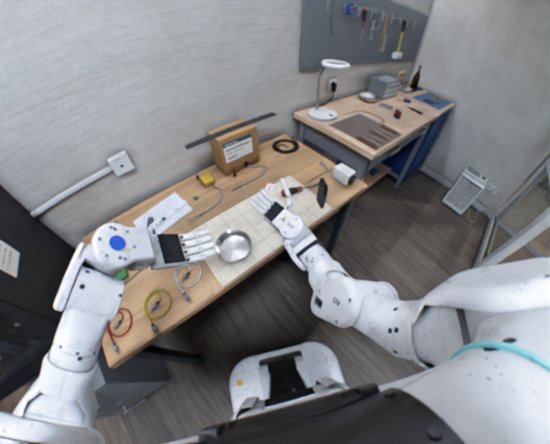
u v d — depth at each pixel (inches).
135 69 21.67
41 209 21.83
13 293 13.05
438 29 53.01
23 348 18.70
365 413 2.80
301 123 47.97
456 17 46.20
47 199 22.35
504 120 52.81
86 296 9.32
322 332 49.23
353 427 2.53
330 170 39.47
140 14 17.53
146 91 24.60
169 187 37.85
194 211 33.09
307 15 30.81
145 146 29.74
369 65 52.41
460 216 74.06
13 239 15.95
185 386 40.01
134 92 23.54
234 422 3.70
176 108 29.38
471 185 65.30
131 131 26.68
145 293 24.24
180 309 23.33
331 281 14.99
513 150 54.83
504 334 3.43
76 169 23.66
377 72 57.03
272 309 52.86
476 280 6.23
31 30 10.97
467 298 5.62
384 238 67.11
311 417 3.31
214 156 38.10
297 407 3.95
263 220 32.04
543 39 31.03
